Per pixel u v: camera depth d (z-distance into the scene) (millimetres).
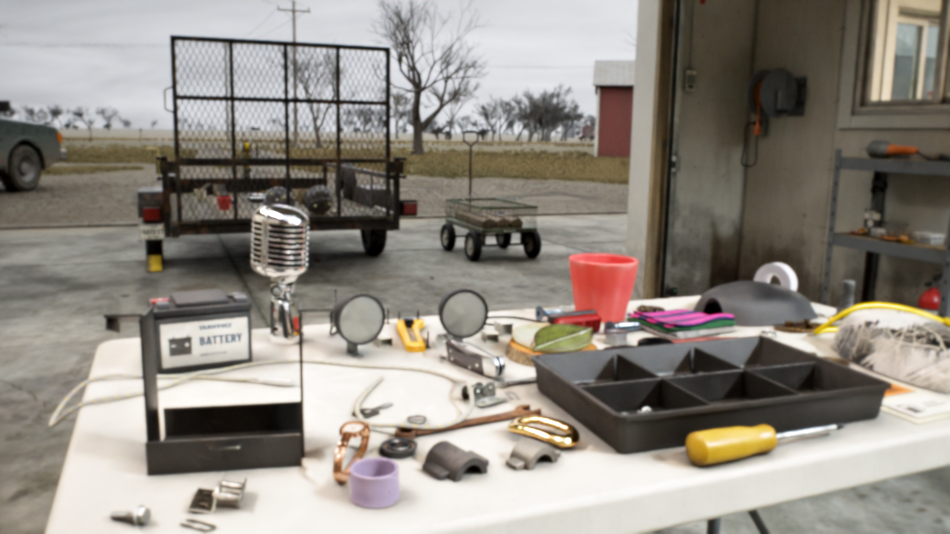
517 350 976
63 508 574
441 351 983
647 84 4529
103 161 24005
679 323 1098
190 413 713
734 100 4700
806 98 4327
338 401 822
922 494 2239
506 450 701
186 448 635
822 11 4187
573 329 1013
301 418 669
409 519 571
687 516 650
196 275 5520
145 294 4843
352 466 602
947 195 3559
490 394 835
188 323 898
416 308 4589
